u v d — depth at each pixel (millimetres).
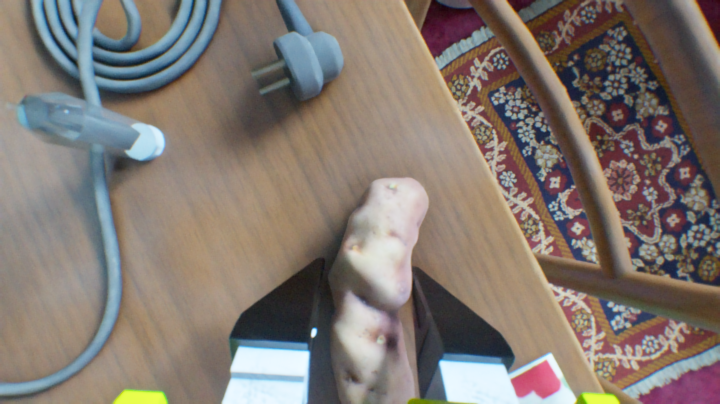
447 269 176
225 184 182
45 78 188
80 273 186
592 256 900
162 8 185
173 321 184
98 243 186
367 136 179
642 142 895
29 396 188
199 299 183
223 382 182
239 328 105
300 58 150
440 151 177
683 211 888
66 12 182
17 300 188
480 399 98
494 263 175
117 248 183
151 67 179
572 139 263
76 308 186
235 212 182
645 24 174
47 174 188
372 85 179
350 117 179
